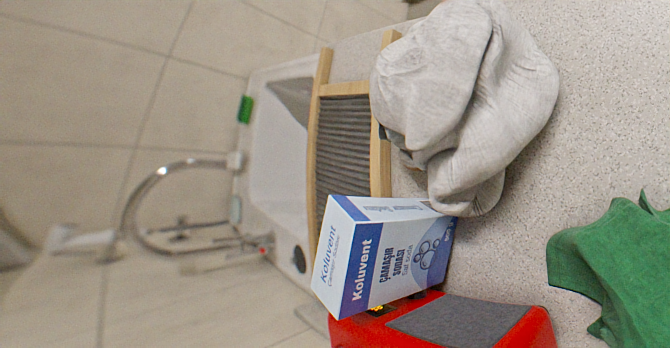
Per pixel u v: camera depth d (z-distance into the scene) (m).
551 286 0.233
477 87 0.252
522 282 0.237
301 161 0.520
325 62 0.396
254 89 0.448
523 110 0.264
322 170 0.304
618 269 0.181
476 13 0.265
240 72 0.443
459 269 0.245
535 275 0.241
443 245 0.240
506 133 0.231
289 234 0.253
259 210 0.273
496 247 0.258
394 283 0.153
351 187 0.287
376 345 0.090
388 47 0.278
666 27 0.351
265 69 0.462
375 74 0.247
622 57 0.343
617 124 0.310
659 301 0.153
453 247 0.259
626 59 0.341
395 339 0.100
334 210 0.136
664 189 0.273
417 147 0.191
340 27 1.019
